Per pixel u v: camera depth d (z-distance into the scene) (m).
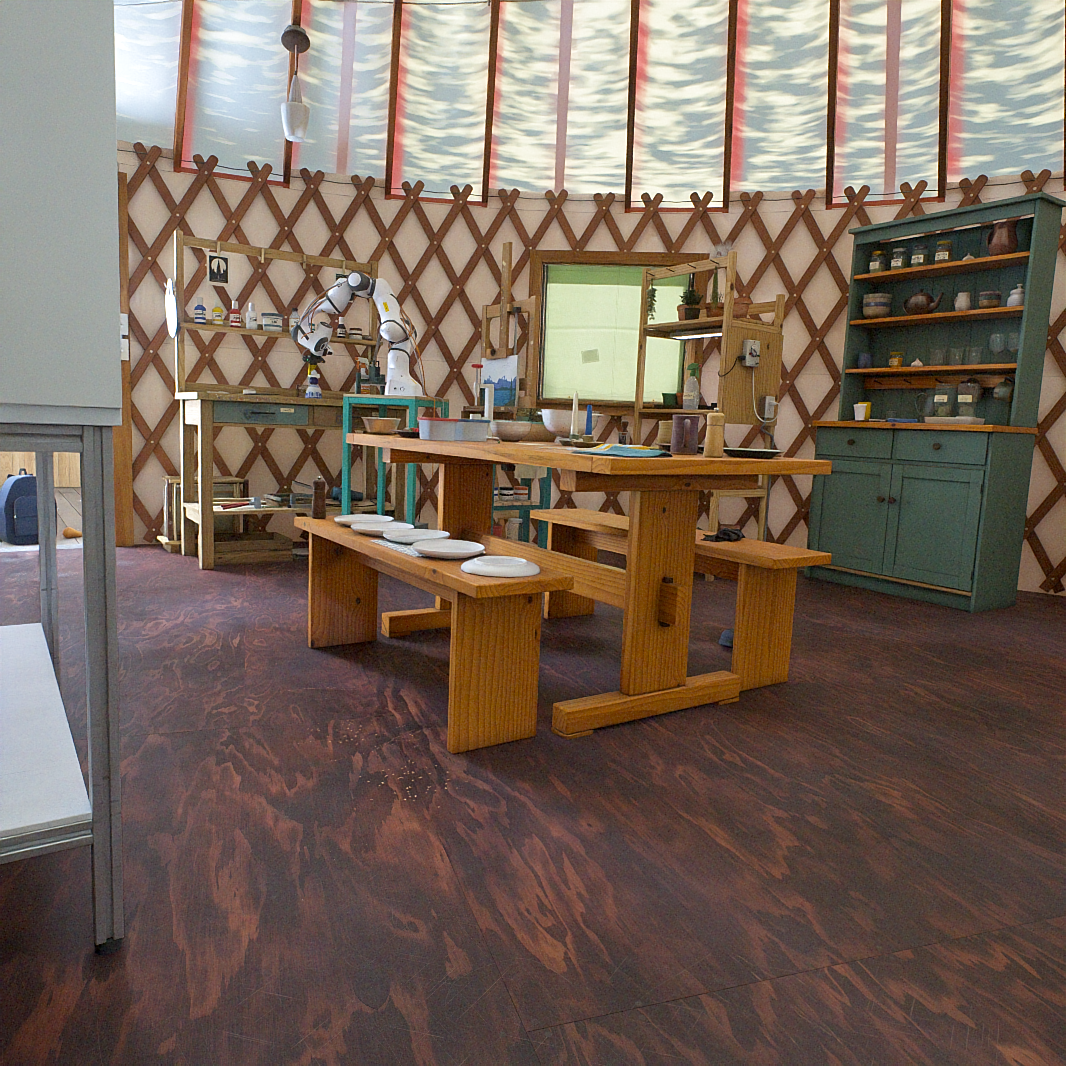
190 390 4.511
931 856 1.617
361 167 4.963
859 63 3.969
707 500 5.254
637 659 2.254
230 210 4.818
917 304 4.304
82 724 2.098
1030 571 4.568
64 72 1.042
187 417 4.403
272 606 3.455
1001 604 4.065
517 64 4.202
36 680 1.735
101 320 1.100
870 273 4.510
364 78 4.264
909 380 4.544
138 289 4.691
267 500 4.695
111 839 1.207
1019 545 4.091
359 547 2.419
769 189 4.969
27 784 1.263
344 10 3.858
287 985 1.176
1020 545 4.097
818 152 4.607
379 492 4.576
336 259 4.858
